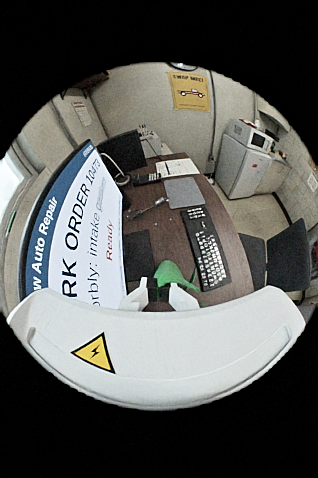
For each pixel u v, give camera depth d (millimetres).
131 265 430
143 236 472
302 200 456
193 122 707
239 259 373
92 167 220
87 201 198
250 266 568
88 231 191
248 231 1096
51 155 191
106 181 304
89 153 199
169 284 84
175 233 468
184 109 551
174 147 1038
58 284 92
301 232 205
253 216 1156
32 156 103
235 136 618
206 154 1133
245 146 591
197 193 532
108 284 215
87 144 183
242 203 1263
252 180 913
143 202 567
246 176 866
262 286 483
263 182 926
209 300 339
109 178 330
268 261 511
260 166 683
